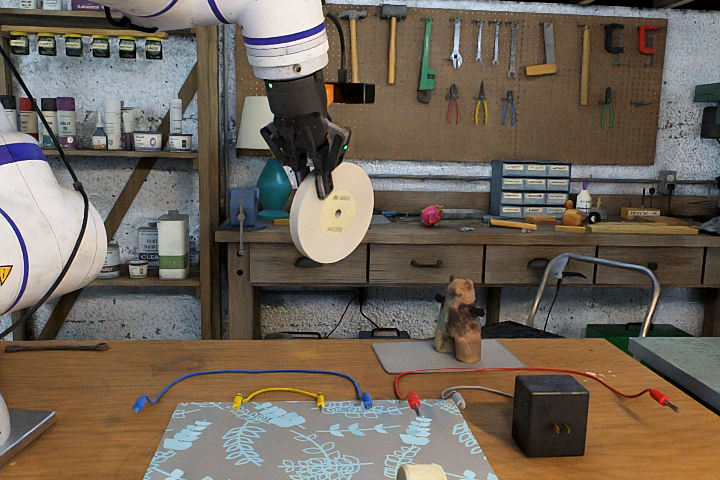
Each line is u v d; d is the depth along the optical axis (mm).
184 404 911
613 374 1076
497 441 827
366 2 2818
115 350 1131
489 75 2890
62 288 891
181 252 2599
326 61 788
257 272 2339
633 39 2923
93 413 878
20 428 793
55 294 892
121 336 2969
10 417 822
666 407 947
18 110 2762
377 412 901
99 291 2921
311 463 756
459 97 2894
